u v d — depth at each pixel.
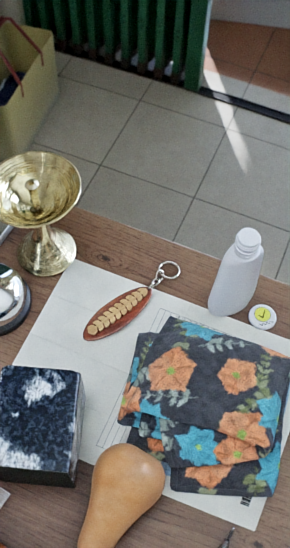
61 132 1.989
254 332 0.705
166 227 1.812
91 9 1.964
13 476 0.588
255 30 2.260
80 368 0.681
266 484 0.606
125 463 0.565
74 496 0.613
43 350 0.691
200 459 0.603
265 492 0.604
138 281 0.737
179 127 2.006
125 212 1.836
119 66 2.141
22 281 0.703
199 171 1.916
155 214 1.834
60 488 0.617
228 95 2.077
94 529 0.562
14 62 2.013
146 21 1.924
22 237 0.765
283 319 0.714
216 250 1.775
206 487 0.612
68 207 0.643
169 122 2.016
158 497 0.577
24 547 0.586
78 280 0.735
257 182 1.899
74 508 0.607
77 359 0.686
